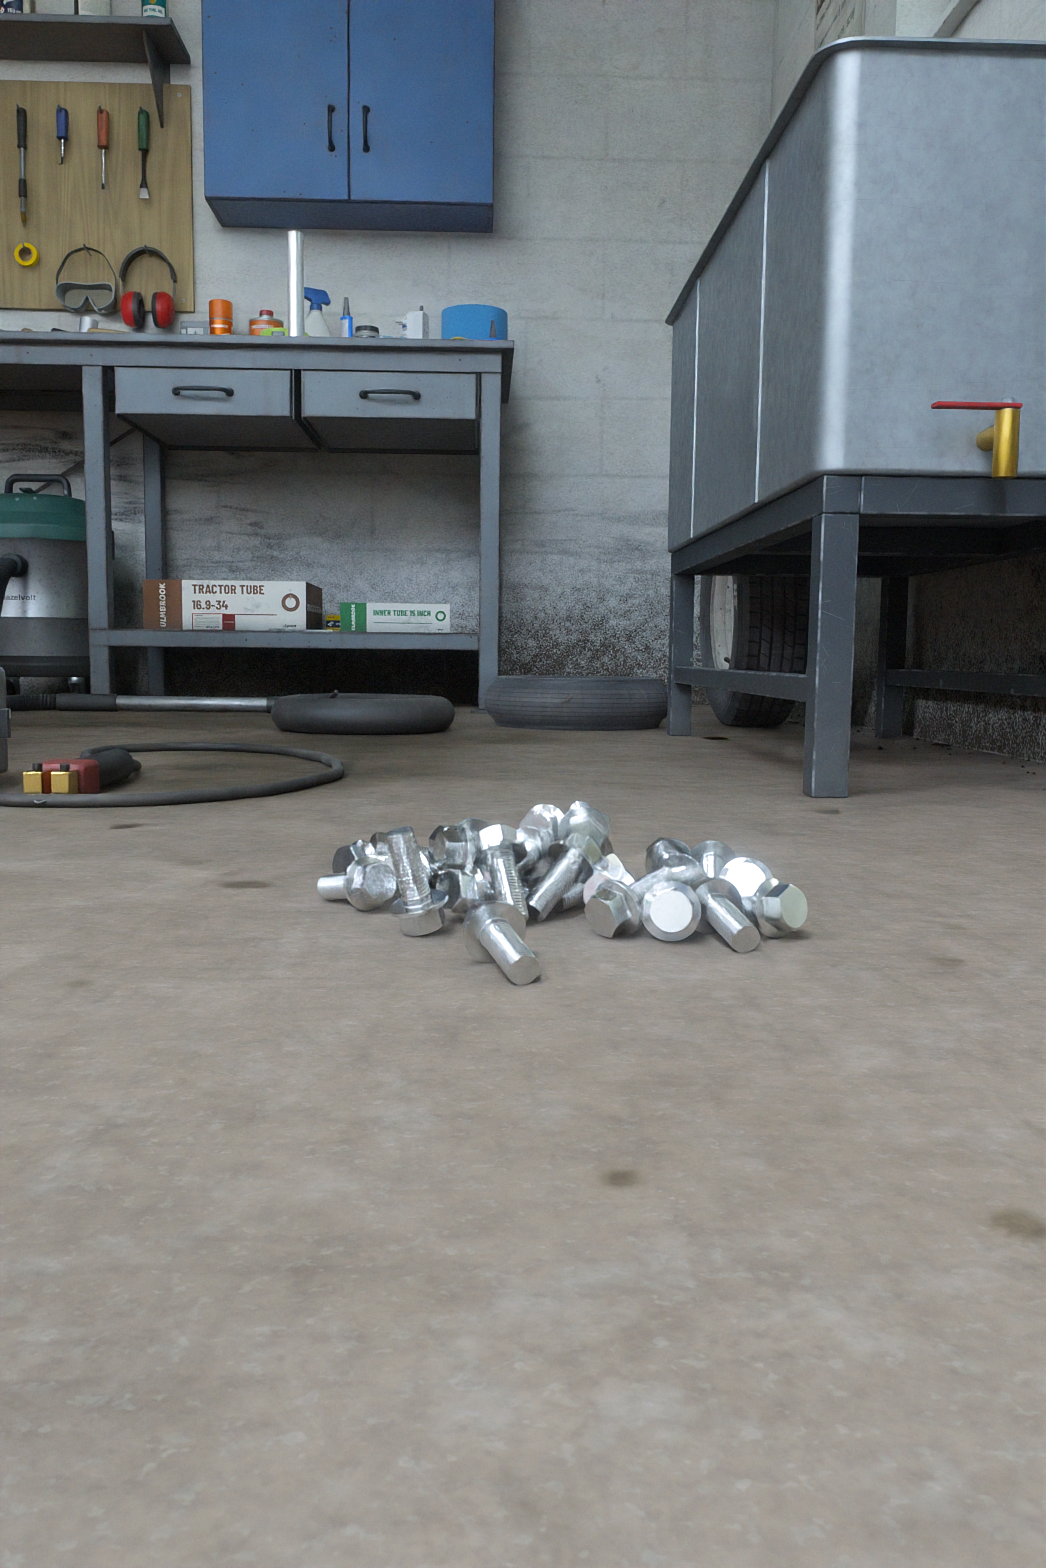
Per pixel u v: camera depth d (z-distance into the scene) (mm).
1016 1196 342
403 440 3280
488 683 3043
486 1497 218
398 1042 471
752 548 1696
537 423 3581
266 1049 461
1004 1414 243
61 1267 297
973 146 1224
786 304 1385
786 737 2270
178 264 3484
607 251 3534
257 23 3222
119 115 3436
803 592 2367
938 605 2192
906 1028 496
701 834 1027
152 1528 209
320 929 660
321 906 720
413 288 3529
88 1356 260
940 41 1199
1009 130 1223
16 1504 214
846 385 1246
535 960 553
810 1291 290
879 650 2301
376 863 700
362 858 707
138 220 3468
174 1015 502
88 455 2955
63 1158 360
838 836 1025
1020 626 1858
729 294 1707
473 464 3588
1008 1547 207
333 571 3610
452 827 842
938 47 1211
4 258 3468
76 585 3191
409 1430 236
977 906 742
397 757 1744
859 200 1226
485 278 3532
